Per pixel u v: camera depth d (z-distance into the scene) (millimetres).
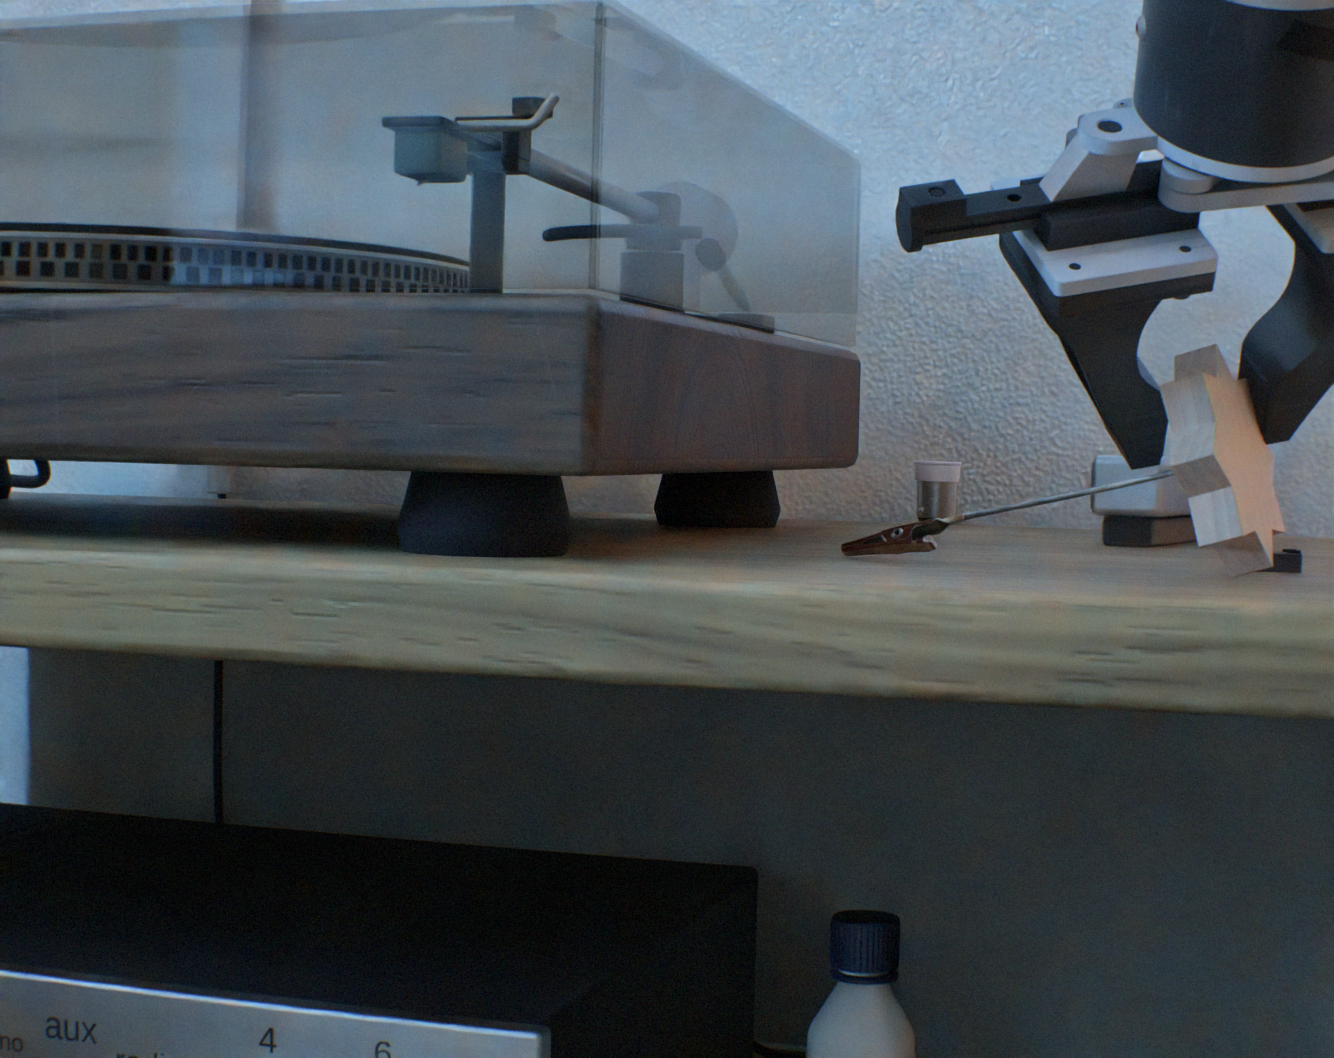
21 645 594
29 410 616
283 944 711
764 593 538
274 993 648
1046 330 950
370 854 870
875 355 970
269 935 724
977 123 955
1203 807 938
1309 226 565
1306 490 923
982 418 958
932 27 959
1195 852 940
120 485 1067
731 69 983
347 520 825
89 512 837
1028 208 552
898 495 969
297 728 1047
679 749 998
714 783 994
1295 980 930
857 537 792
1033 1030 960
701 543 718
